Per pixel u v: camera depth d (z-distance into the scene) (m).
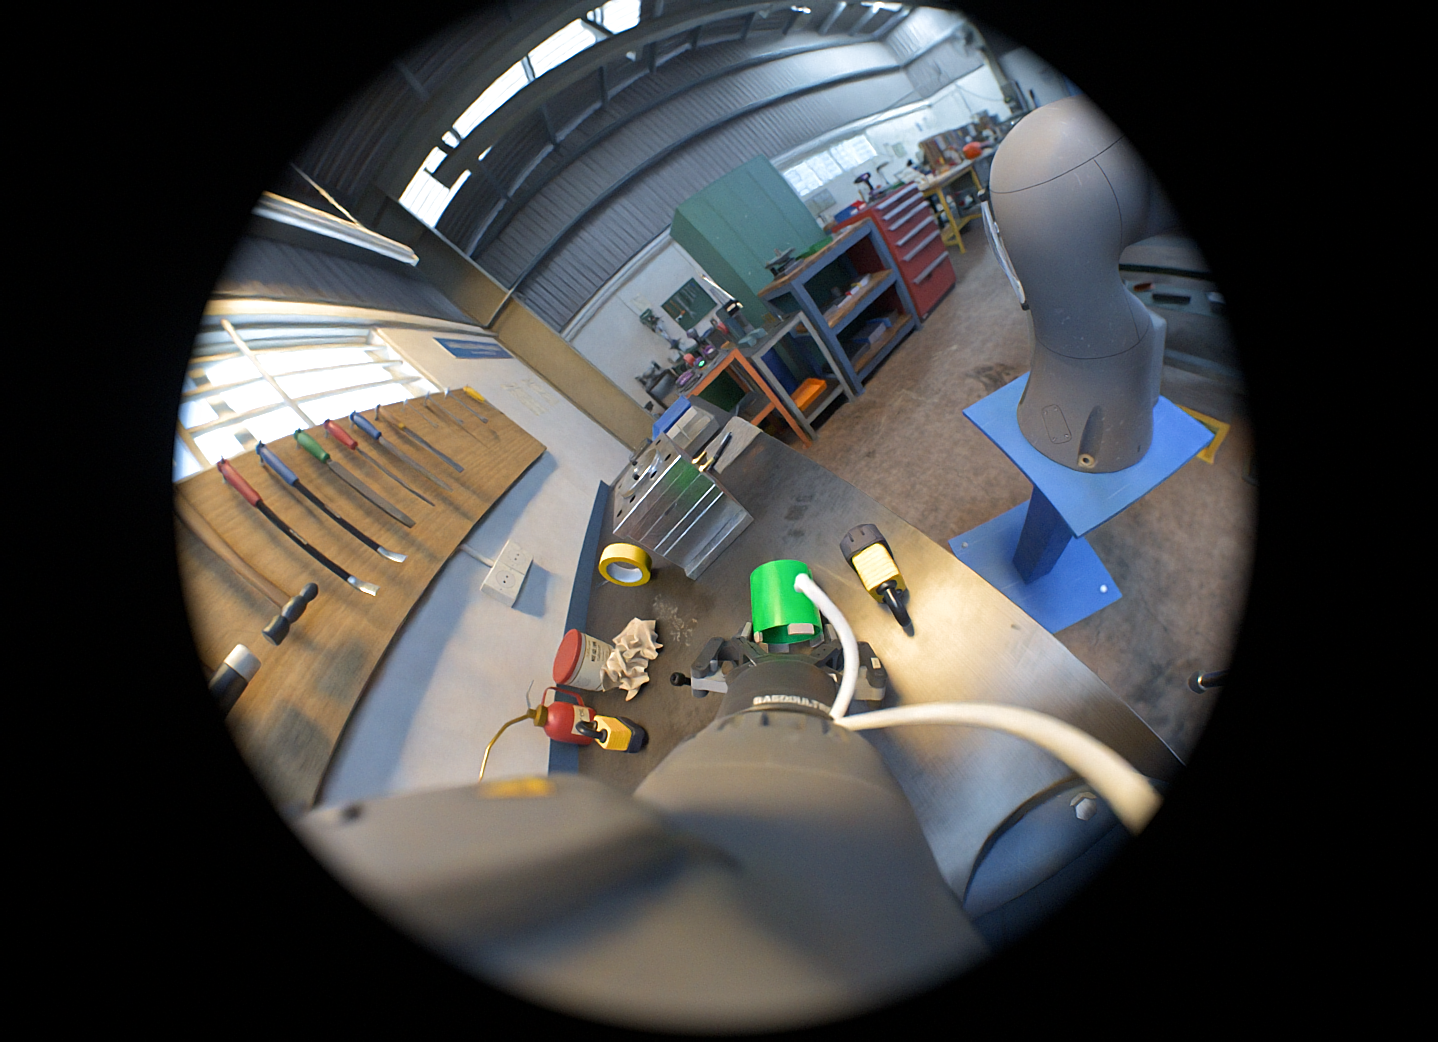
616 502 0.446
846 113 2.198
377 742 0.124
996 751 0.086
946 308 1.470
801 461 0.437
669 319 3.687
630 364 3.849
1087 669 0.068
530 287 2.941
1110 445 0.147
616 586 0.646
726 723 0.080
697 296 3.607
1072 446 0.198
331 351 0.331
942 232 1.781
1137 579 0.241
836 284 1.728
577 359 1.930
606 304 3.325
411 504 0.395
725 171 2.745
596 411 2.172
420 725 0.192
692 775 0.051
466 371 0.983
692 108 1.981
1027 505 0.631
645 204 2.803
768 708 0.093
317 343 0.299
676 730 0.279
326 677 0.106
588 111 1.657
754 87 1.827
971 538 0.754
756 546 0.396
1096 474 0.176
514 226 2.380
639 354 3.817
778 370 1.984
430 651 0.288
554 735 0.316
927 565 0.211
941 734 0.121
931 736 0.125
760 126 2.335
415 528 0.377
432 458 0.517
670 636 0.402
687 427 0.942
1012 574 0.582
